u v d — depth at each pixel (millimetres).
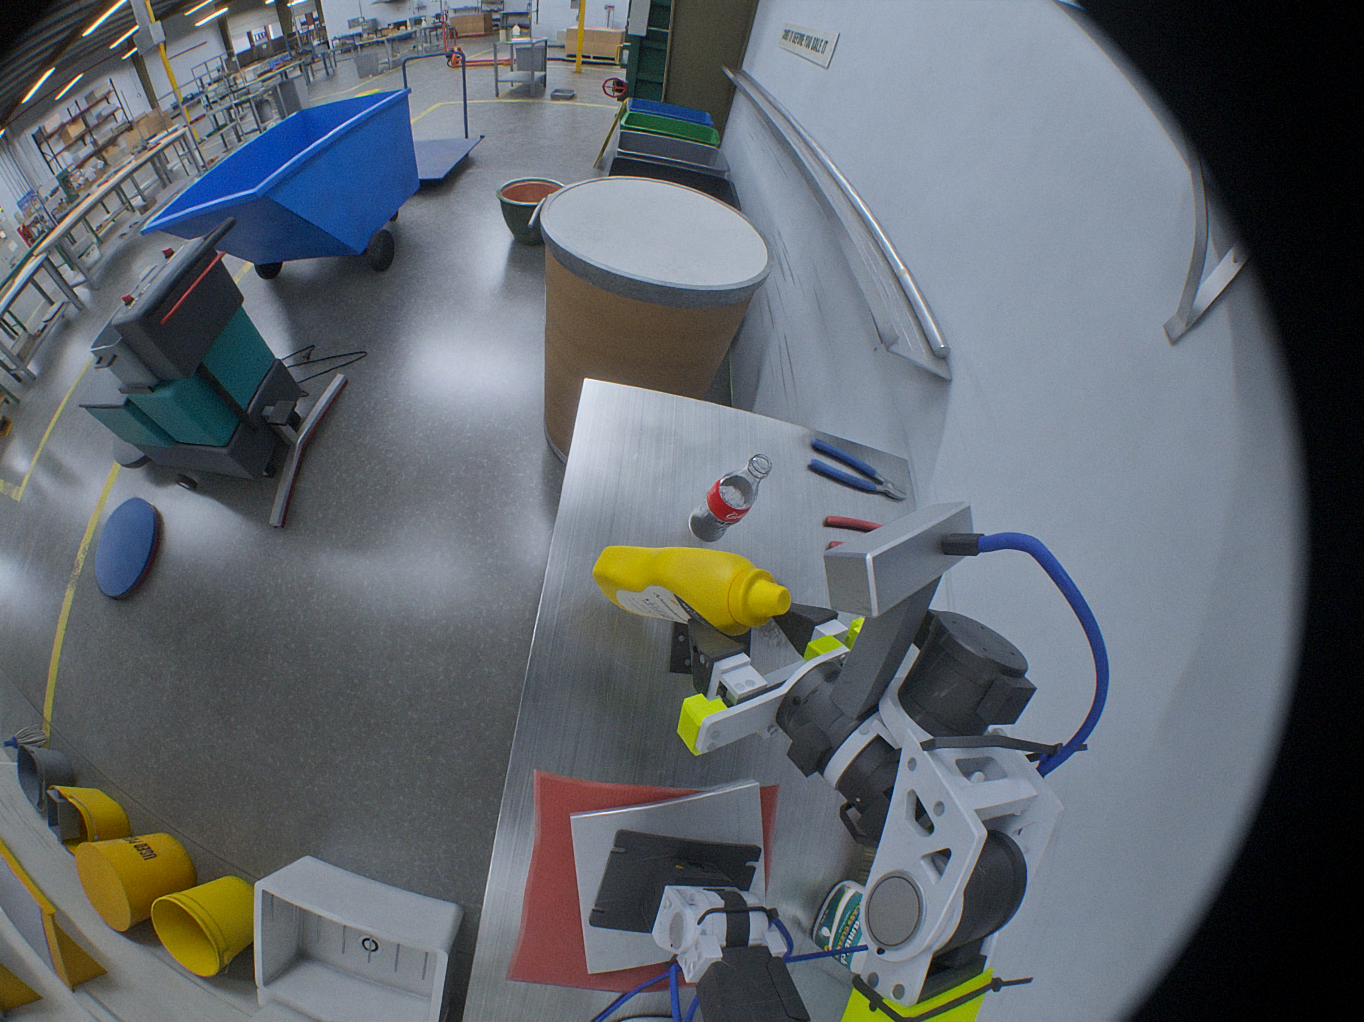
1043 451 323
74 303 2035
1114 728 162
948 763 120
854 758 175
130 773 1060
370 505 1521
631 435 604
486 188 2391
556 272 890
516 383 1734
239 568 1410
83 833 810
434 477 1569
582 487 572
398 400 1689
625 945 356
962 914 73
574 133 2908
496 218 2223
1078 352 242
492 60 4673
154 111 7708
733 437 612
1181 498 114
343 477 1557
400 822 1148
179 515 1472
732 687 230
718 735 217
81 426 1649
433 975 920
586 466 583
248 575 1403
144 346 720
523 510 1536
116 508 1467
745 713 220
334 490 1537
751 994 171
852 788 171
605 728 468
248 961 796
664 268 788
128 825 961
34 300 2545
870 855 391
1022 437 360
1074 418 266
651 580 322
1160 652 126
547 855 411
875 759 166
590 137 2874
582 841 405
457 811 1176
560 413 1366
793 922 373
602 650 500
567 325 999
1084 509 256
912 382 611
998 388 400
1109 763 153
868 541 143
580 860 397
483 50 5625
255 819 1091
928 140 407
